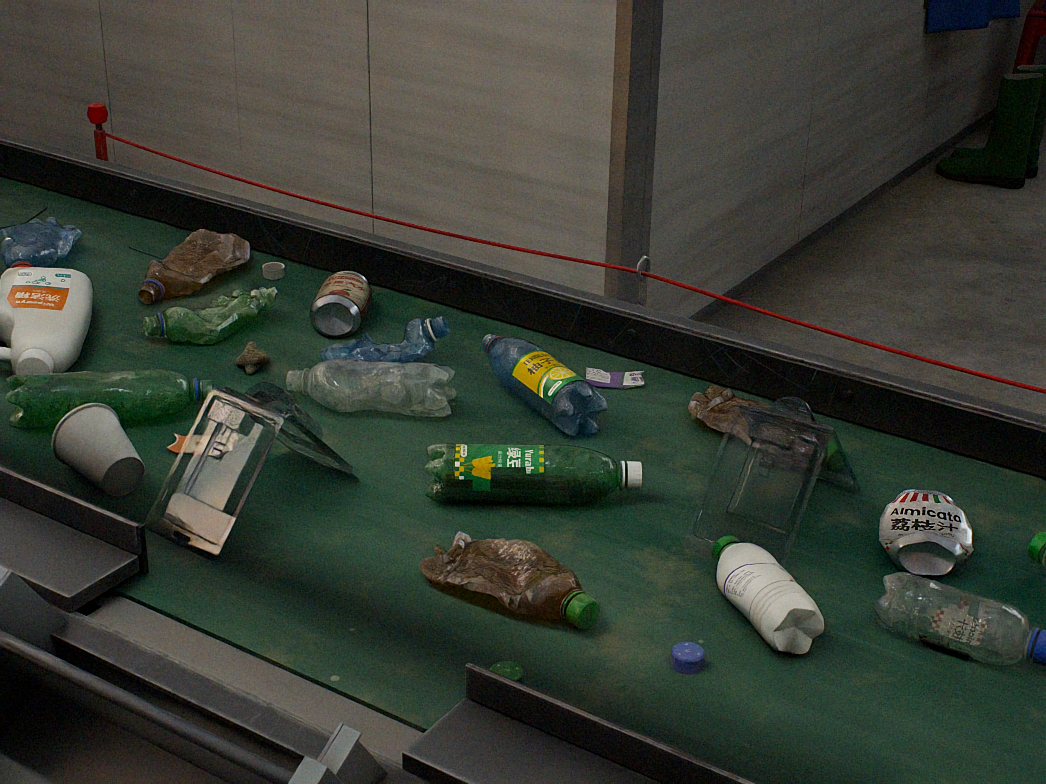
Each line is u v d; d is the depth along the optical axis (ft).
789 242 15.427
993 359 13.612
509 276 7.515
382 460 6.126
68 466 6.043
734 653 5.058
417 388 6.677
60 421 5.896
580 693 4.862
